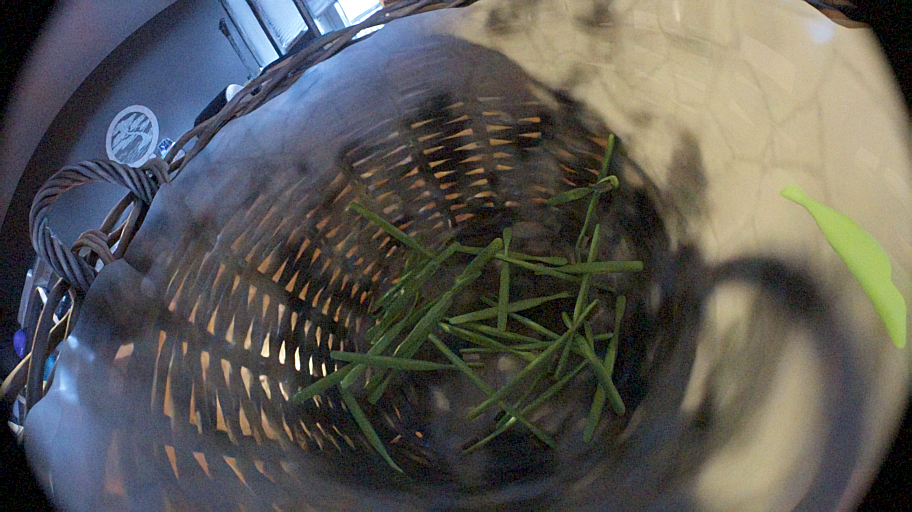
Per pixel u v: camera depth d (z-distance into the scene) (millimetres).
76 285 51
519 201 423
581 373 268
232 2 1508
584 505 85
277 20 1613
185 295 160
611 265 225
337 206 362
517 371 296
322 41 245
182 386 108
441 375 323
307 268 332
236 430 122
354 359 277
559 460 201
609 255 335
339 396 282
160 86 1478
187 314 152
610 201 292
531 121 308
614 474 99
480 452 249
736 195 99
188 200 177
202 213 198
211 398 126
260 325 236
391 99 318
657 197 207
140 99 1316
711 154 118
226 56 2016
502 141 355
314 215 337
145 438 50
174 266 157
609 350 249
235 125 220
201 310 170
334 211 360
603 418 224
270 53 2226
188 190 181
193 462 66
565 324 313
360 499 125
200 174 193
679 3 69
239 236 244
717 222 123
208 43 1714
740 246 96
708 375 89
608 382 164
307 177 316
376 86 302
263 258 271
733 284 99
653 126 176
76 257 54
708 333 112
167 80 1521
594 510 74
